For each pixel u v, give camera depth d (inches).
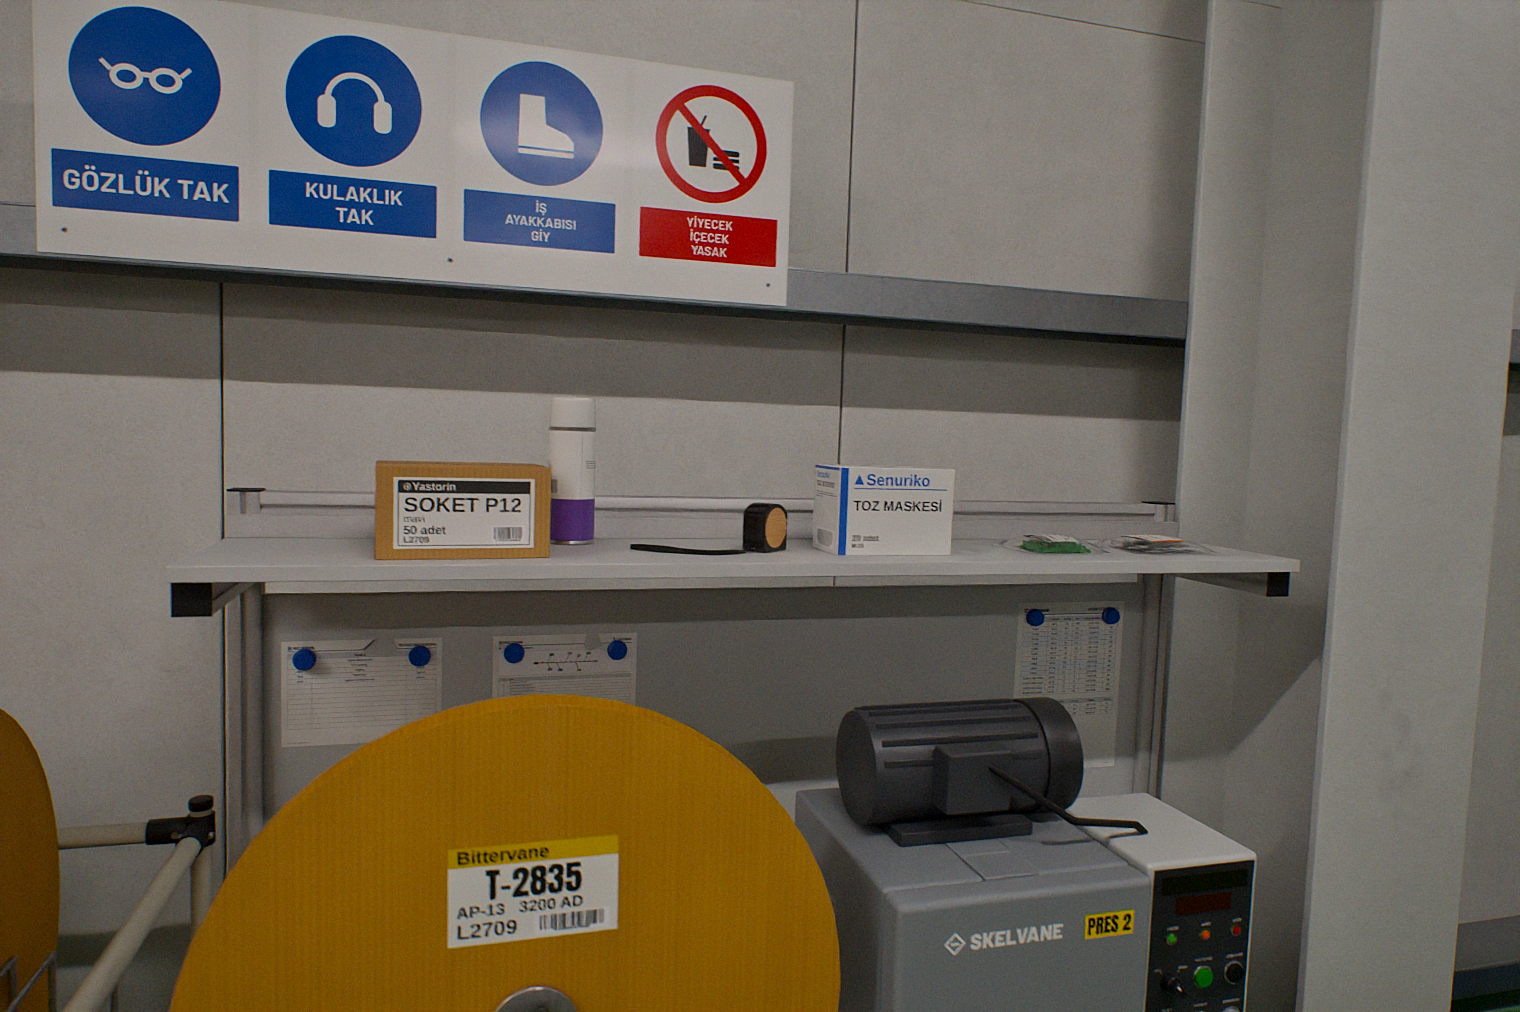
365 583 61.50
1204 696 72.01
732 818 37.32
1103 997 41.79
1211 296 69.33
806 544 57.56
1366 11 62.50
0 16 53.78
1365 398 56.84
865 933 41.86
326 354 59.79
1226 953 44.93
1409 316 57.26
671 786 36.53
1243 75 68.58
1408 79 55.83
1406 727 59.81
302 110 52.59
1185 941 44.21
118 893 58.98
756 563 48.76
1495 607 88.92
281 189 52.62
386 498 45.13
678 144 58.39
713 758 36.91
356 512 53.59
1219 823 73.36
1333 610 57.60
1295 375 67.54
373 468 61.08
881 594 63.48
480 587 63.50
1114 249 74.72
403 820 33.90
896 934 38.95
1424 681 59.92
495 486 46.77
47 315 55.54
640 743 36.06
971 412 72.43
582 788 35.59
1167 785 71.72
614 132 57.29
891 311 63.25
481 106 55.12
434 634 55.80
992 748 44.31
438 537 46.06
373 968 34.02
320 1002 33.61
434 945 34.55
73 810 57.94
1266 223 70.14
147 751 58.79
